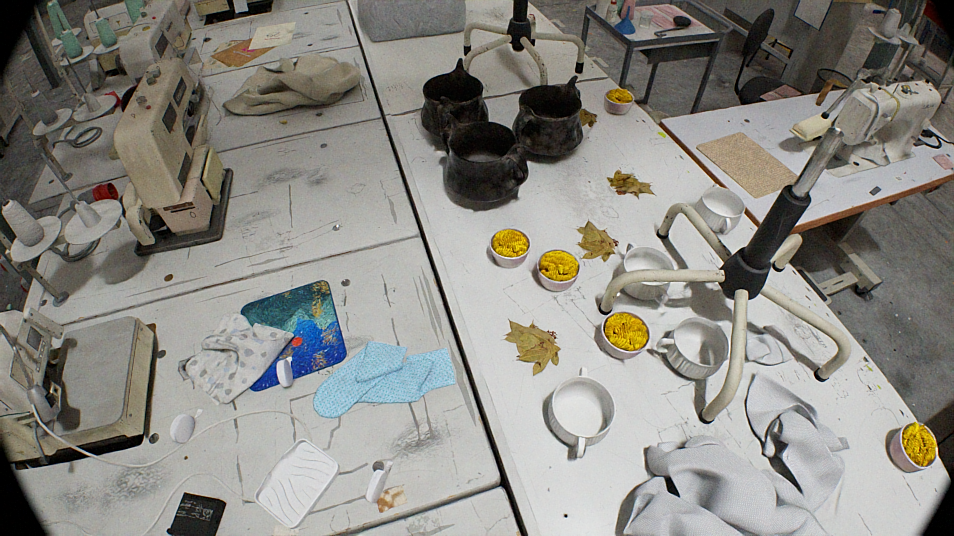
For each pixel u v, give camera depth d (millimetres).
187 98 1146
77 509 688
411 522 712
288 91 1451
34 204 1231
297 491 733
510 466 776
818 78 2742
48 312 964
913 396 1611
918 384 1643
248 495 731
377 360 883
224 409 830
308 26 1949
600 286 1032
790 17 2694
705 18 3414
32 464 760
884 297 1934
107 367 767
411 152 1356
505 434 818
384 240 1110
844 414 823
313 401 841
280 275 1040
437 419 824
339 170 1285
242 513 712
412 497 737
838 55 2885
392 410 835
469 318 978
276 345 885
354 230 1132
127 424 722
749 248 804
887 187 1271
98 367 766
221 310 976
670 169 1304
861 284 1895
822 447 724
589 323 969
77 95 1560
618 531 710
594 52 3430
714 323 883
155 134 945
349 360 897
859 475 744
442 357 901
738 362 751
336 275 1040
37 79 3534
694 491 732
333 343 923
